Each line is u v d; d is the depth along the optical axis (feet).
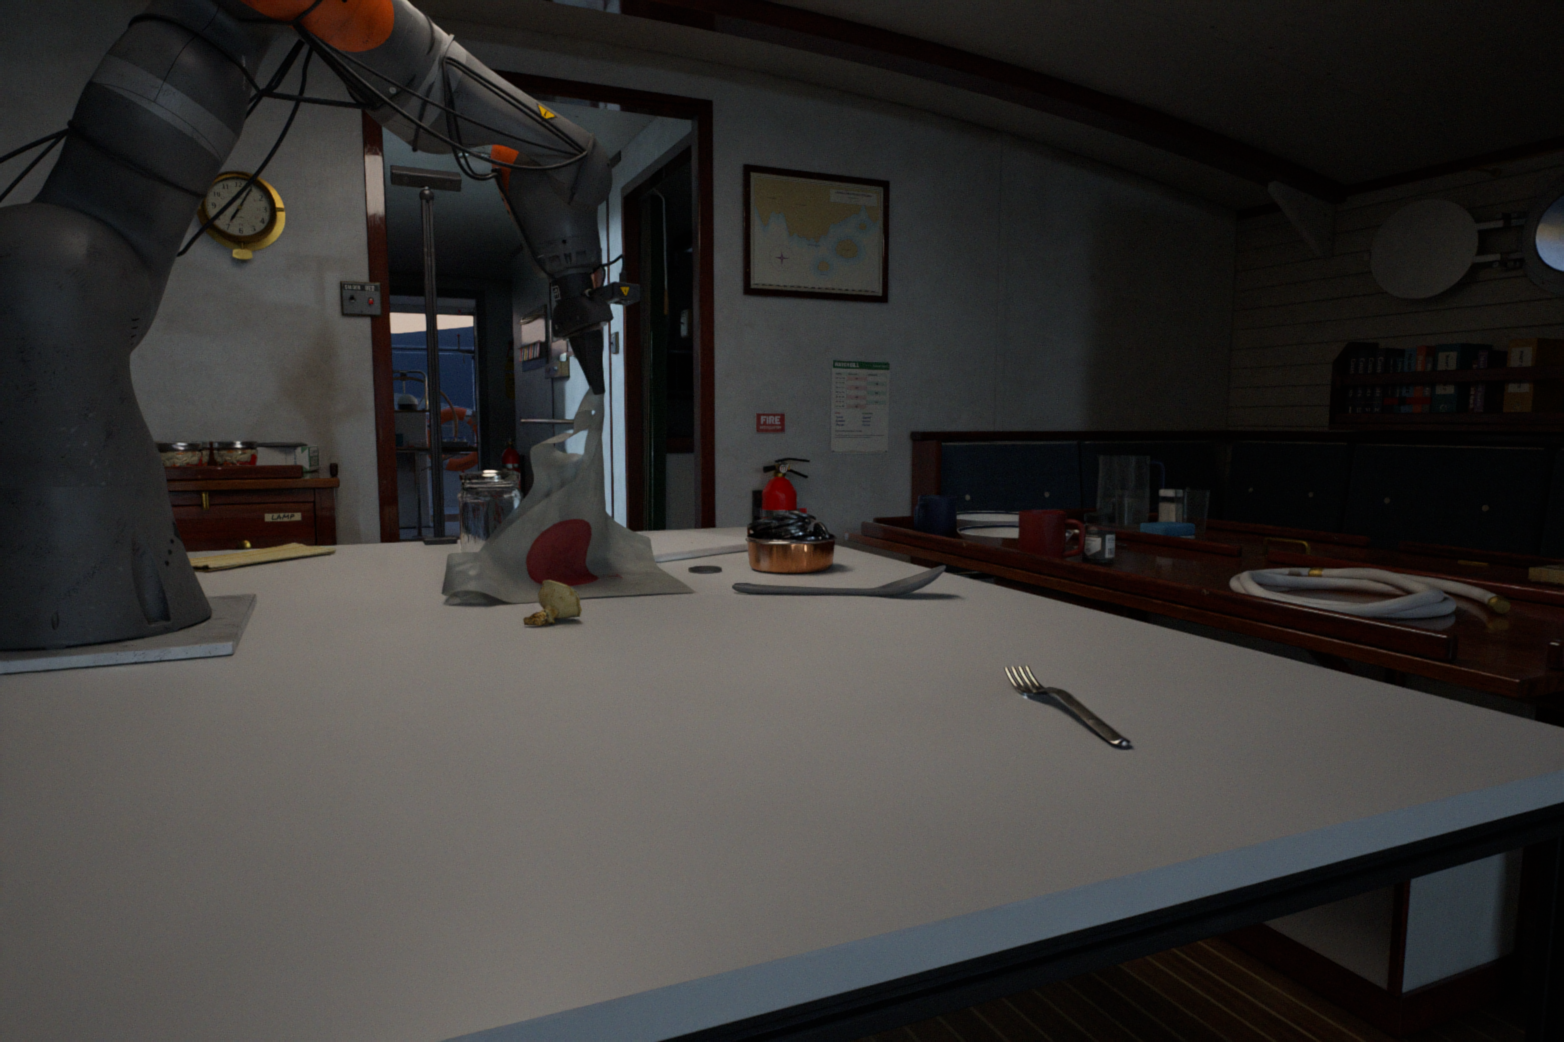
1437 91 8.736
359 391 8.527
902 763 2.271
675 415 22.155
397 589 4.588
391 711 2.668
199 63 3.348
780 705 2.731
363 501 8.631
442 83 3.835
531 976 1.399
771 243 9.916
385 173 13.853
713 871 1.725
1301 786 2.132
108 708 2.691
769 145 9.836
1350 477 11.072
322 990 1.363
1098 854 1.796
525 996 1.350
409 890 1.653
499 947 1.475
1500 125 9.184
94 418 3.262
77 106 3.317
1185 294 12.284
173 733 2.478
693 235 9.747
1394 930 5.173
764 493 9.917
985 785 2.135
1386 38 7.960
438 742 2.412
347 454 8.539
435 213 16.603
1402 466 10.469
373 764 2.258
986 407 11.230
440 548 6.054
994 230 11.030
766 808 2.006
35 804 2.020
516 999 1.343
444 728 2.522
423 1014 1.309
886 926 1.539
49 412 3.181
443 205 15.984
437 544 6.229
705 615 3.990
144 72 3.268
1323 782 2.156
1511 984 5.578
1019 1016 5.400
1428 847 2.150
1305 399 11.752
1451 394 9.710
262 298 8.154
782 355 10.126
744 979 1.420
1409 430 9.970
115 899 1.621
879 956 1.513
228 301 8.056
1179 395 12.414
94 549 3.287
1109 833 1.887
